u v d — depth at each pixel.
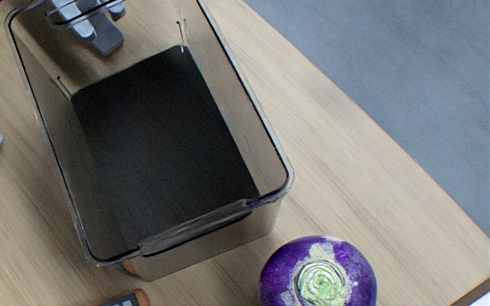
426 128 1.342
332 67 1.465
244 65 0.618
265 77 0.606
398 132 1.364
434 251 0.504
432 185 0.520
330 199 0.551
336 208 0.547
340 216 0.544
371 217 0.533
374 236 0.528
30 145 0.681
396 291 0.508
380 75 1.415
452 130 1.318
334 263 0.468
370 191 0.539
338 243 0.480
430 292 0.497
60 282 0.624
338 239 0.486
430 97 1.356
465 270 0.490
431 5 1.410
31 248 0.646
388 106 1.389
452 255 0.497
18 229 0.658
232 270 0.567
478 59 1.334
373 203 0.536
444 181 1.296
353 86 1.433
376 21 1.453
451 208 0.508
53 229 0.643
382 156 0.543
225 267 0.570
